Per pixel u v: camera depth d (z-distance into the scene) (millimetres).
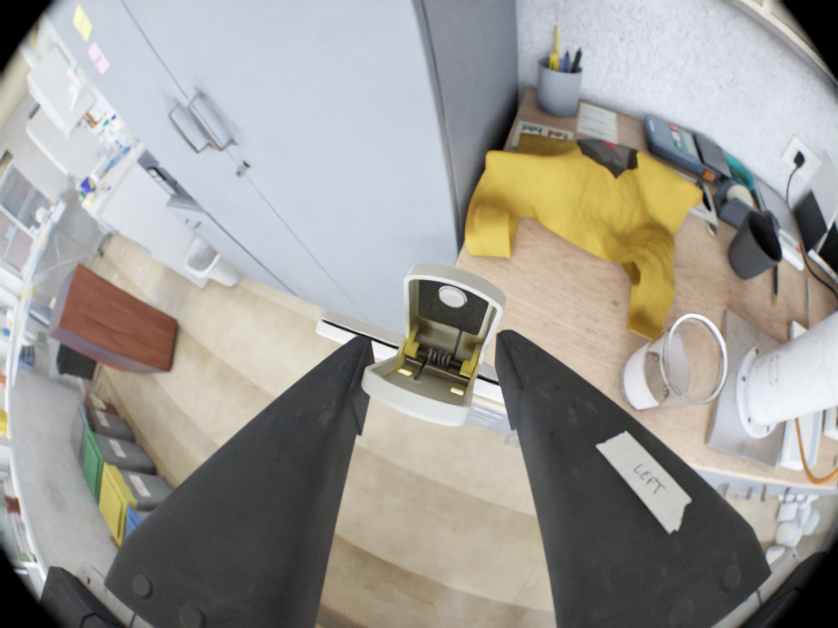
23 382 794
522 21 375
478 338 102
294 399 68
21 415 596
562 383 66
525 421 63
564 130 443
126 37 157
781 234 259
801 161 173
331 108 278
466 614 776
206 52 213
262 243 835
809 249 227
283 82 254
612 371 292
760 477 171
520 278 354
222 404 1310
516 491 965
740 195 269
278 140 359
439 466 1056
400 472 1070
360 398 78
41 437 687
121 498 743
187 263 1393
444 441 1089
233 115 326
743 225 242
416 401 69
